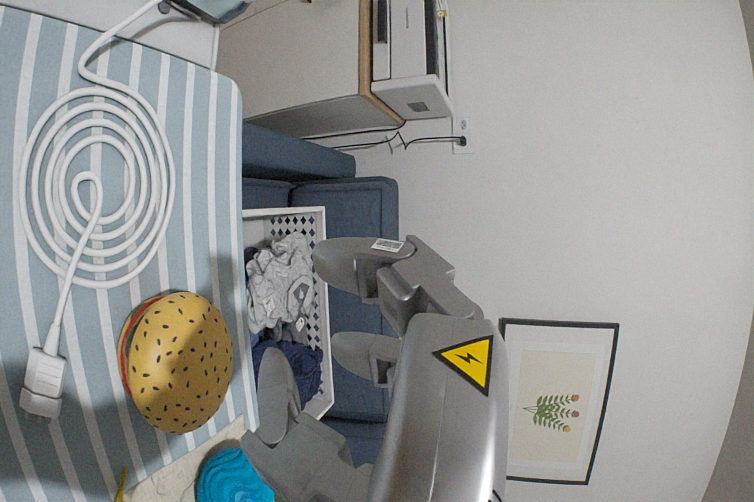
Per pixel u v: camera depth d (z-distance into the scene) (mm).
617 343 1107
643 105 984
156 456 246
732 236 879
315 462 100
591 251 1122
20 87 125
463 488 71
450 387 88
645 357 1064
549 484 1245
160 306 219
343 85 975
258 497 286
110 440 201
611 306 1108
